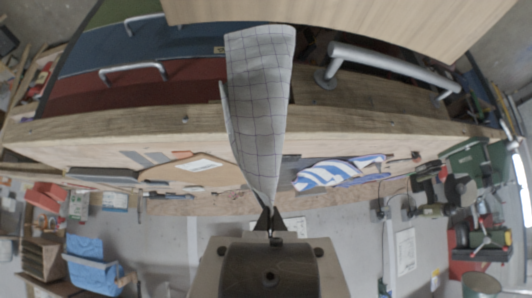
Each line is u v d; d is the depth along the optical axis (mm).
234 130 168
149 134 190
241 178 439
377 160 376
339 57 222
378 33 129
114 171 298
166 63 257
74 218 624
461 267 791
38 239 522
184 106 207
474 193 419
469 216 1065
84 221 654
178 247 775
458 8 83
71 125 173
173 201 826
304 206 916
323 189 800
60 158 226
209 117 208
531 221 932
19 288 351
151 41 270
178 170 326
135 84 238
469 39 108
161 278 707
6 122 410
